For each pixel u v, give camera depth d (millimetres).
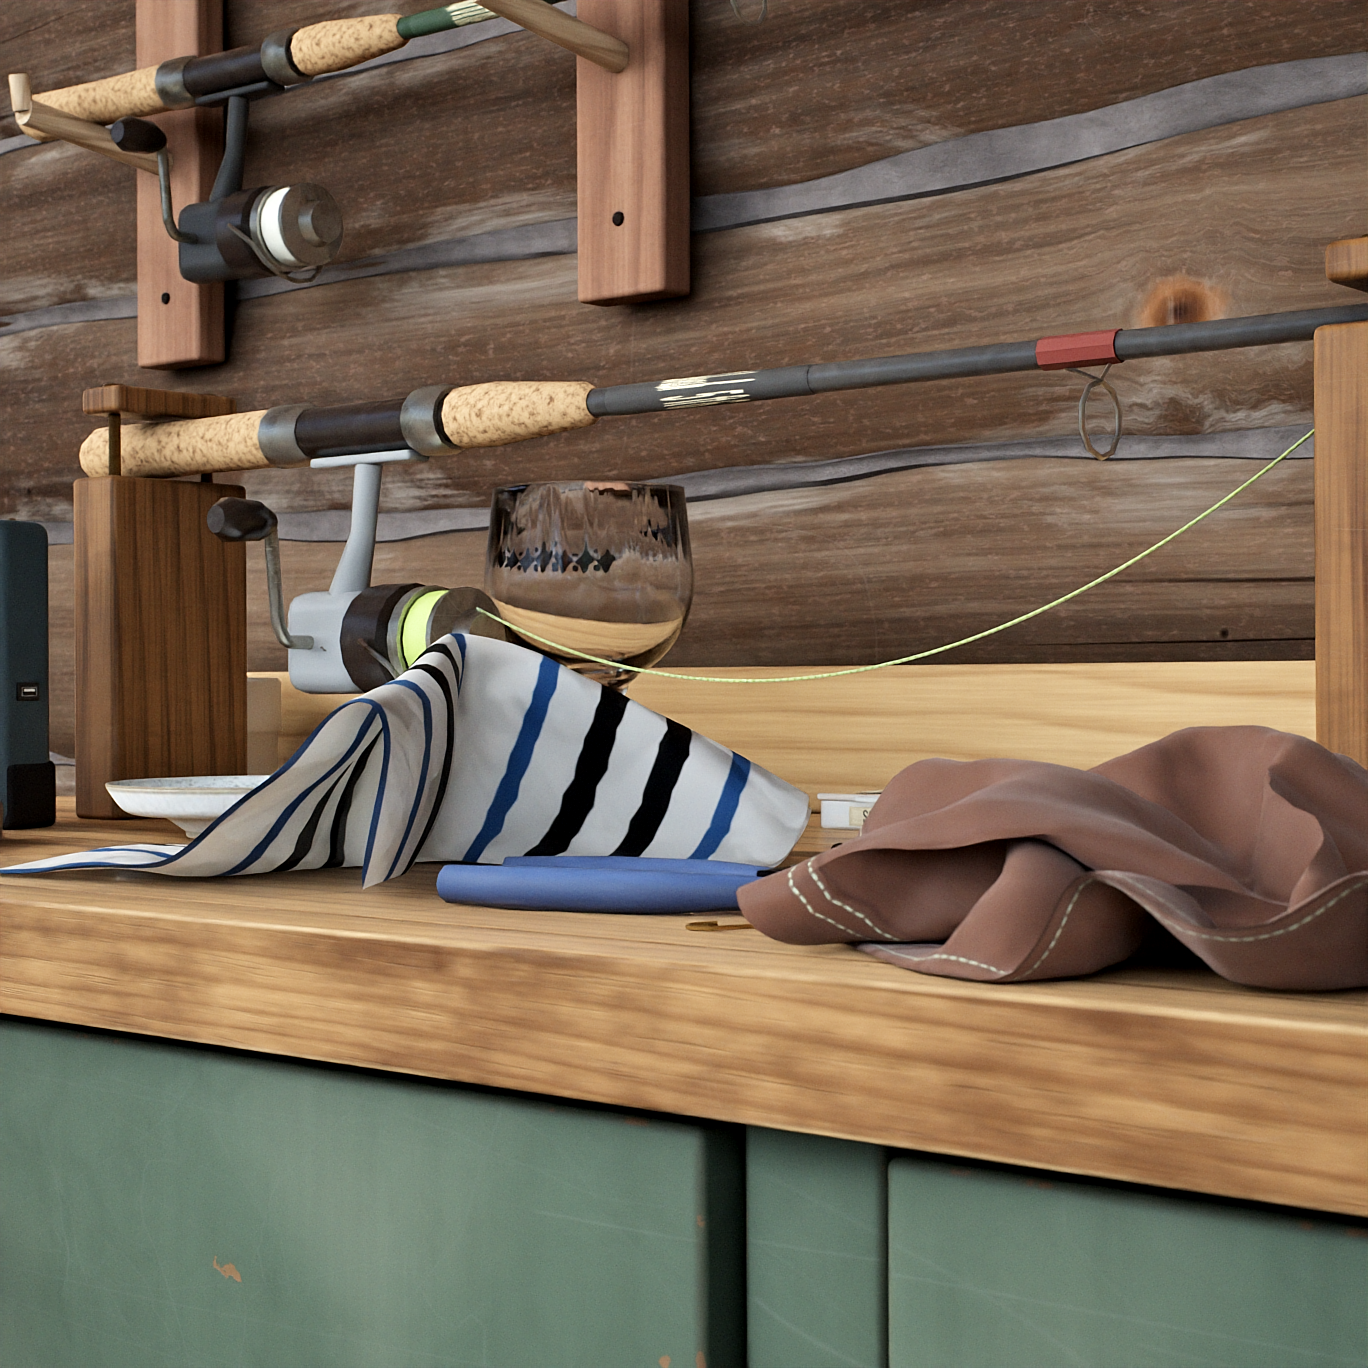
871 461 1133
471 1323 573
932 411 1104
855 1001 484
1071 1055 451
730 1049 505
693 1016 512
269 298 1416
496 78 1277
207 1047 648
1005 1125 460
